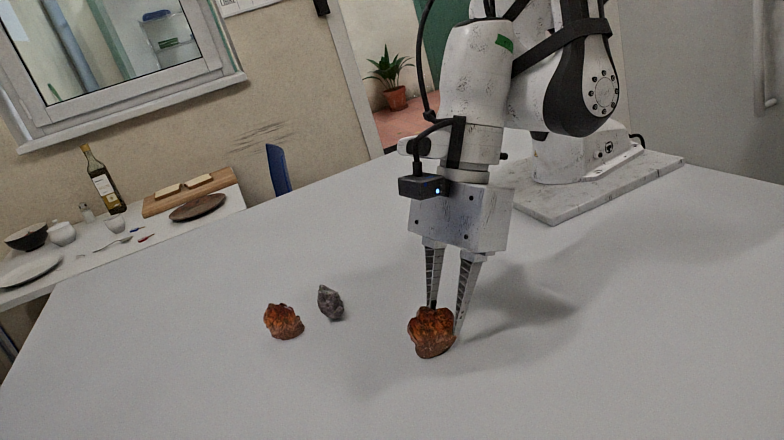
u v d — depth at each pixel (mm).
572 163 1009
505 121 713
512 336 695
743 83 1364
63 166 2106
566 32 600
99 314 1133
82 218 2185
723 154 1504
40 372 971
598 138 1012
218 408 731
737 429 489
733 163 1485
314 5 2256
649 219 860
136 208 2118
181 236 1453
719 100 1448
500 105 653
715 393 531
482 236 637
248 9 2160
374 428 617
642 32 1601
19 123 2141
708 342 593
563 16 601
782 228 741
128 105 2198
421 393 648
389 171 1456
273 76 2283
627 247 806
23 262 1874
